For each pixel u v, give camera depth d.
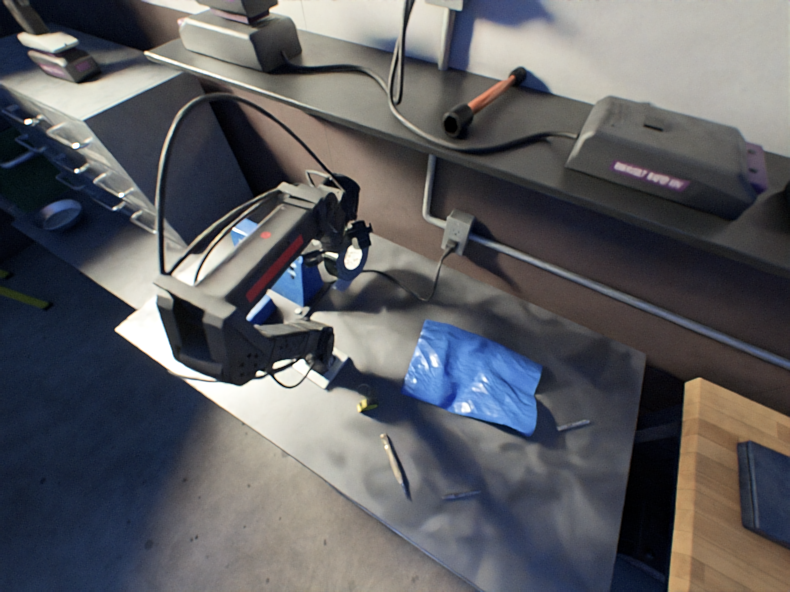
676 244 0.558
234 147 1.036
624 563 1.070
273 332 0.446
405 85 0.488
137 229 1.078
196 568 1.206
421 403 0.677
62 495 1.326
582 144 0.349
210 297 0.308
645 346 0.780
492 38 0.468
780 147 0.399
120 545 1.239
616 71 0.426
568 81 0.461
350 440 0.636
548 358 0.737
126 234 1.064
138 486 1.350
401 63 0.393
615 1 0.378
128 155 0.743
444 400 0.668
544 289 0.809
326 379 0.688
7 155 1.111
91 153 0.775
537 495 0.589
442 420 0.659
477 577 0.524
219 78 0.499
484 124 0.430
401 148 0.703
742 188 0.306
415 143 0.408
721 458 0.626
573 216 0.618
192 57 0.534
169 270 0.320
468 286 0.846
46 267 1.980
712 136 0.333
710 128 0.341
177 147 0.831
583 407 0.677
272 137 0.899
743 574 0.529
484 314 0.799
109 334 1.735
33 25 0.665
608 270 0.670
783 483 0.574
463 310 0.805
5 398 1.539
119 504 1.313
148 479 1.364
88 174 0.941
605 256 0.648
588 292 0.743
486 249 0.807
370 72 0.499
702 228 0.328
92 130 0.666
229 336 0.315
